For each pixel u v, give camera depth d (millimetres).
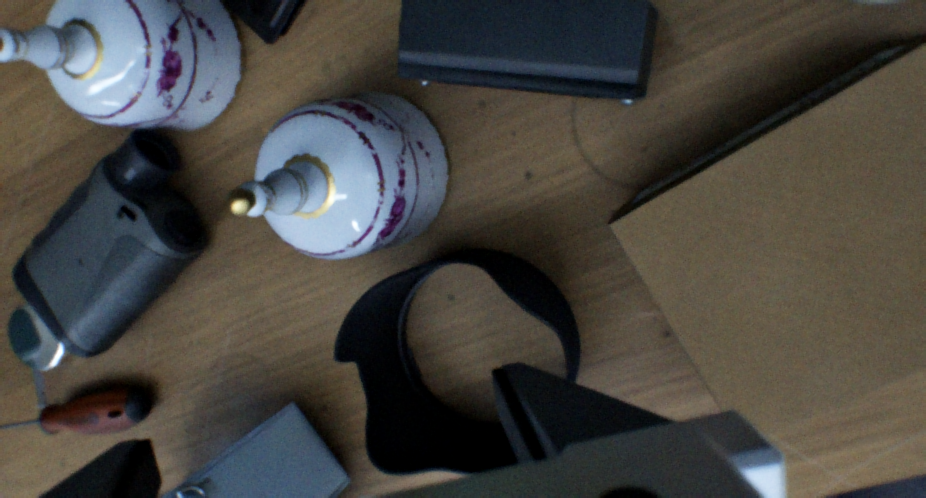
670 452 74
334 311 414
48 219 468
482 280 384
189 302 444
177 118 391
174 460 466
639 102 346
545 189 367
